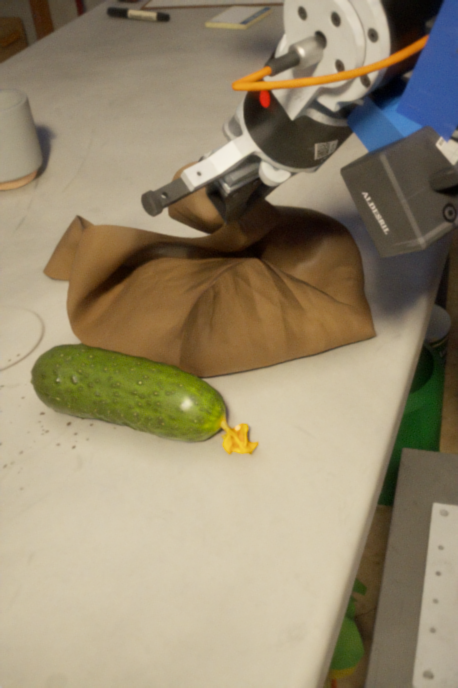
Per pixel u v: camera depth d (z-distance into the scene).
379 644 0.674
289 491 0.473
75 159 0.898
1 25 3.286
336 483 0.474
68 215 0.788
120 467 0.502
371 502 0.474
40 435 0.533
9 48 3.206
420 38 0.313
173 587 0.426
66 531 0.464
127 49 1.222
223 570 0.432
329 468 0.484
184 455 0.505
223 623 0.405
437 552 0.732
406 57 0.302
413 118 0.339
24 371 0.591
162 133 0.934
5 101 0.850
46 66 1.193
